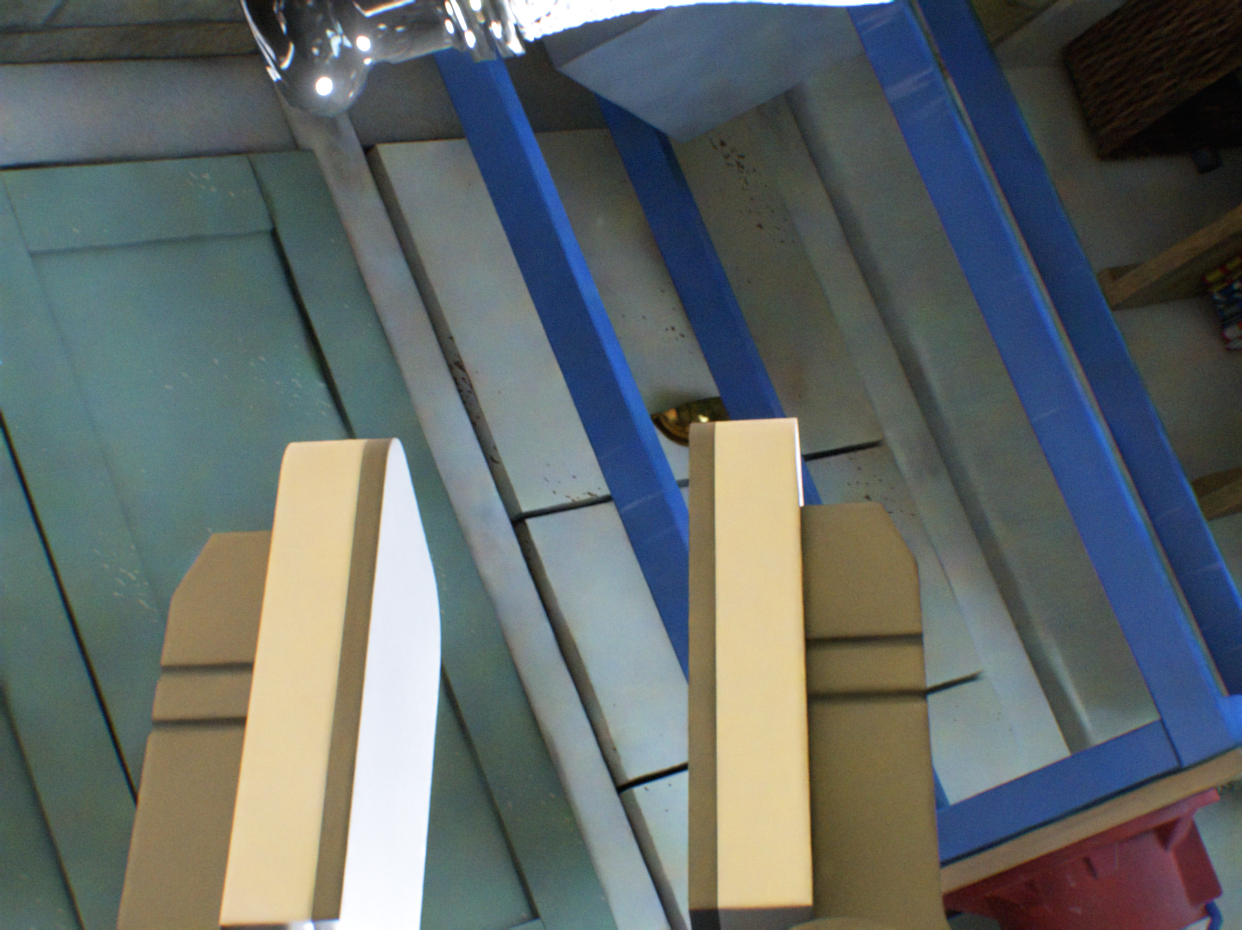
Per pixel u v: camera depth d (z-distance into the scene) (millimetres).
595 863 2100
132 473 1982
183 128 2170
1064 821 1627
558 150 2398
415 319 2219
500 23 256
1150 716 2571
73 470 1941
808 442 2443
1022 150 2055
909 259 2634
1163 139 2812
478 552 2157
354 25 256
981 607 2508
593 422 1752
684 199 2152
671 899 2127
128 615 1919
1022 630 2545
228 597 160
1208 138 2867
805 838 140
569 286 1765
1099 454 1635
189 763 152
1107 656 2569
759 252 2510
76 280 2023
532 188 1779
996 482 2574
